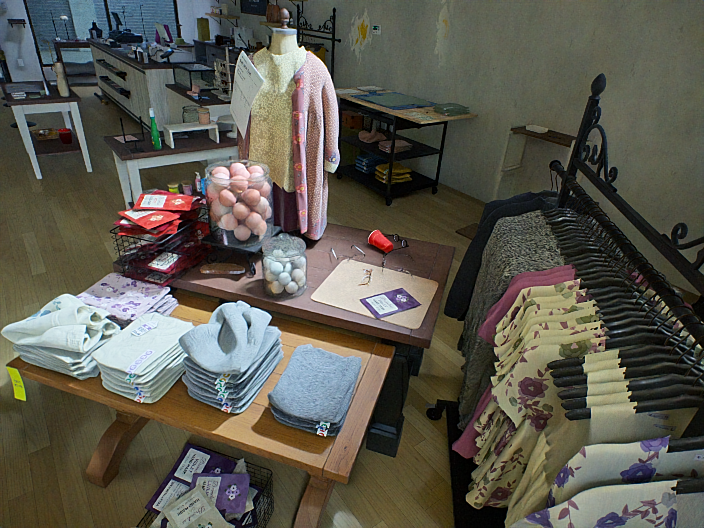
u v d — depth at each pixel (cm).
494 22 410.3
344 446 132.2
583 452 79.4
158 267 177.8
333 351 167.3
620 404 85.0
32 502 176.3
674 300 91.6
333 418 128.8
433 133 504.6
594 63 351.9
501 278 133.1
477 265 178.7
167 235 177.1
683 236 91.7
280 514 177.7
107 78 704.6
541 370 105.0
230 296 180.5
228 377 133.1
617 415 85.5
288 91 180.3
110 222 385.1
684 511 76.1
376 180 468.9
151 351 143.3
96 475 180.2
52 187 442.6
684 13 299.4
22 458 192.1
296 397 135.1
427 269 202.7
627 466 79.4
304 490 186.8
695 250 330.3
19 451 194.9
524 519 83.2
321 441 133.2
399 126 410.6
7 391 222.6
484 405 148.2
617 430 87.5
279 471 193.6
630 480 81.5
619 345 99.6
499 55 414.9
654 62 320.1
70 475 186.7
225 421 137.5
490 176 458.2
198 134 364.9
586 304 110.9
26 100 423.5
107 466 181.0
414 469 198.1
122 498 179.6
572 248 136.2
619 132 350.5
